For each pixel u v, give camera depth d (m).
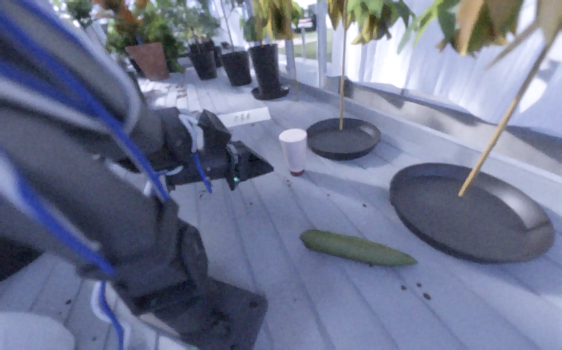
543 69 0.238
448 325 0.234
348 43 1.702
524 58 0.784
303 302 0.271
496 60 0.188
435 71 1.137
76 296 0.317
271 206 0.420
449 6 0.207
